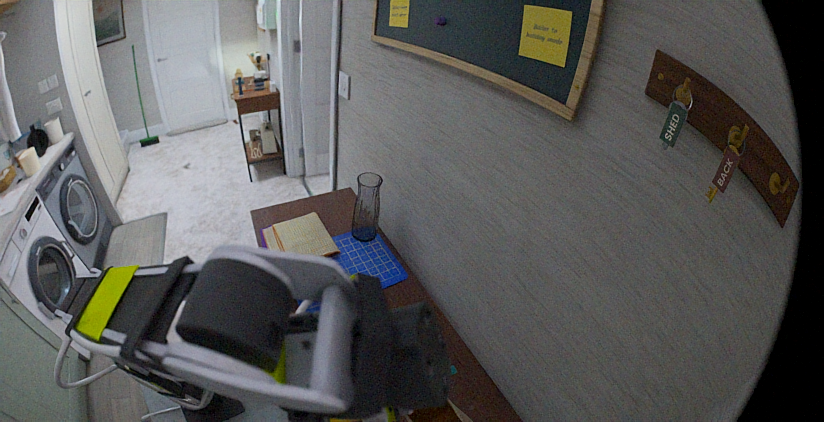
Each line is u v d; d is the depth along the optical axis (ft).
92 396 2.301
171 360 0.271
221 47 9.223
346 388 0.362
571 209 1.012
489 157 1.436
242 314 0.347
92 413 2.039
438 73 1.640
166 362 0.272
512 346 1.447
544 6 0.826
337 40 2.830
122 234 5.501
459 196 1.743
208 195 7.056
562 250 1.082
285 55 5.828
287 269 0.452
